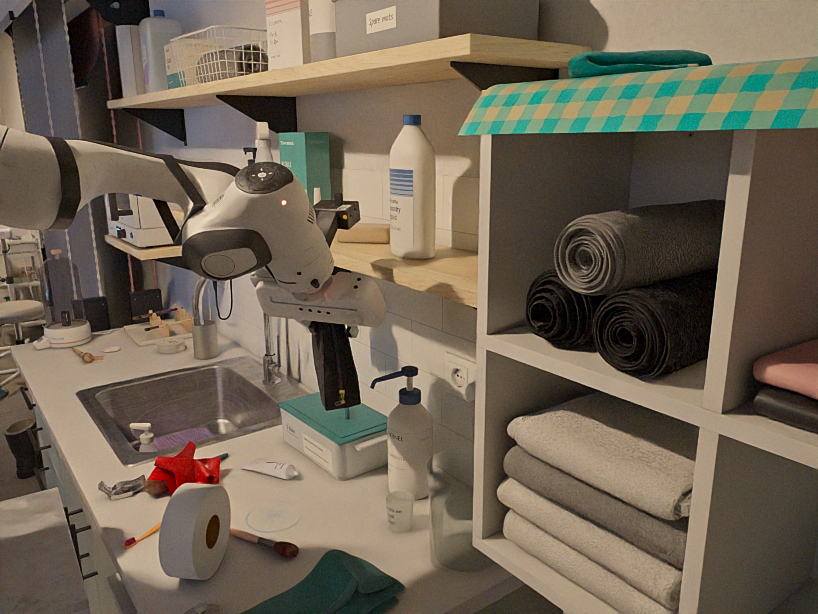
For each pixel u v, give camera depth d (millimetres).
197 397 1964
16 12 4766
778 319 589
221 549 1069
